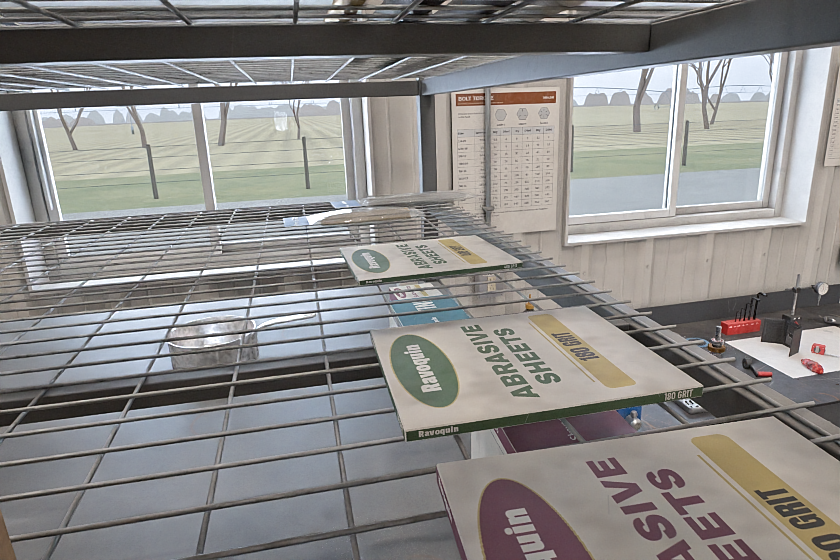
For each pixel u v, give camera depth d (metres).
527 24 0.598
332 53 0.563
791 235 2.620
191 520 0.825
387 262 0.989
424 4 0.528
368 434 1.031
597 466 0.405
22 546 0.781
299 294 1.853
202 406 1.151
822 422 0.493
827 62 2.397
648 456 0.414
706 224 2.604
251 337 1.326
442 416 0.486
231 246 2.223
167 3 0.431
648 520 0.350
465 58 1.086
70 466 0.962
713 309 2.580
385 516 0.821
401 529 0.794
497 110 2.127
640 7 0.575
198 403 1.163
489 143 2.130
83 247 1.256
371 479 0.426
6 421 0.590
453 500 0.375
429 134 1.787
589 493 0.377
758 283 2.630
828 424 0.490
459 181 2.171
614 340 0.628
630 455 0.416
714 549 0.325
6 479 0.931
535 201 2.264
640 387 0.522
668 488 0.378
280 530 0.799
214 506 0.403
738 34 0.508
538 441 0.642
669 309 2.524
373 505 0.844
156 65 1.017
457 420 0.479
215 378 0.628
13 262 1.142
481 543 0.337
